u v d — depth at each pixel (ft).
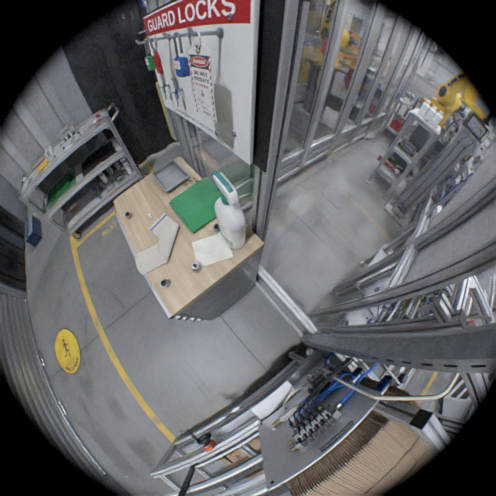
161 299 1.866
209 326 4.349
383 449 0.741
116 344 3.979
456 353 0.476
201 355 4.059
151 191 2.429
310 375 2.371
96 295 4.467
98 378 3.493
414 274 1.594
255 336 4.284
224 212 1.552
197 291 1.914
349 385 1.318
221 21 0.475
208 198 2.312
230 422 2.186
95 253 4.991
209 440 1.927
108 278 4.696
